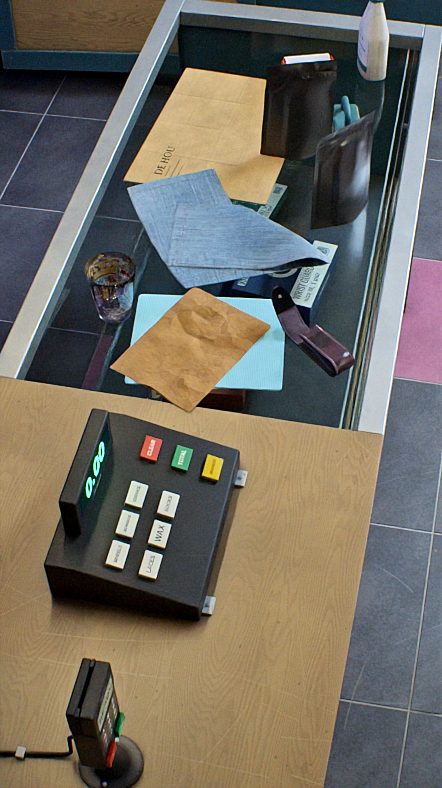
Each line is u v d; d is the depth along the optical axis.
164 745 1.608
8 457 1.942
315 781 1.570
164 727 1.626
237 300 2.168
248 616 1.743
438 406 3.237
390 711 2.647
